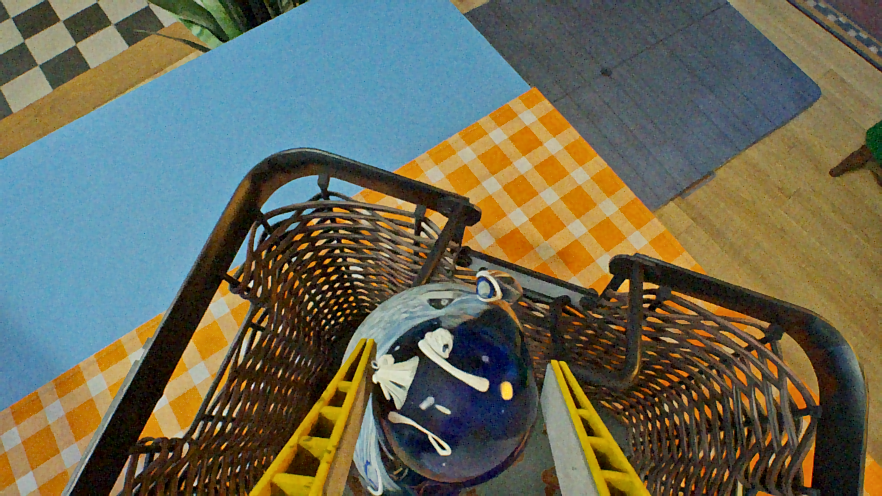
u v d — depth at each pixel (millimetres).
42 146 604
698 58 1597
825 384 284
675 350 351
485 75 641
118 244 557
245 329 343
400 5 685
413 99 628
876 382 1281
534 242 557
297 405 448
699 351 337
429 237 349
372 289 440
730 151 1476
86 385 500
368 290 457
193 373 505
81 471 241
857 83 1632
